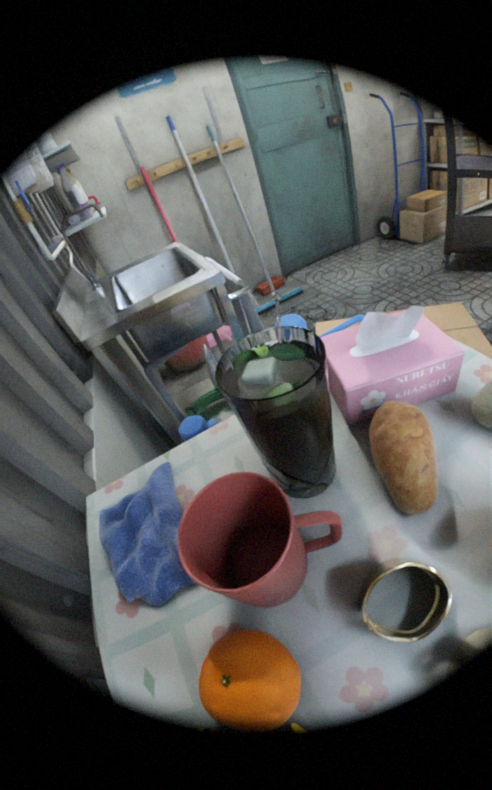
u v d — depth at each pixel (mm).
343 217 2456
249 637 182
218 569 230
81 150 1458
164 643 222
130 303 1073
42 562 267
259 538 263
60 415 452
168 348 836
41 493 346
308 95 1783
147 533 271
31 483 337
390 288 1970
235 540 264
